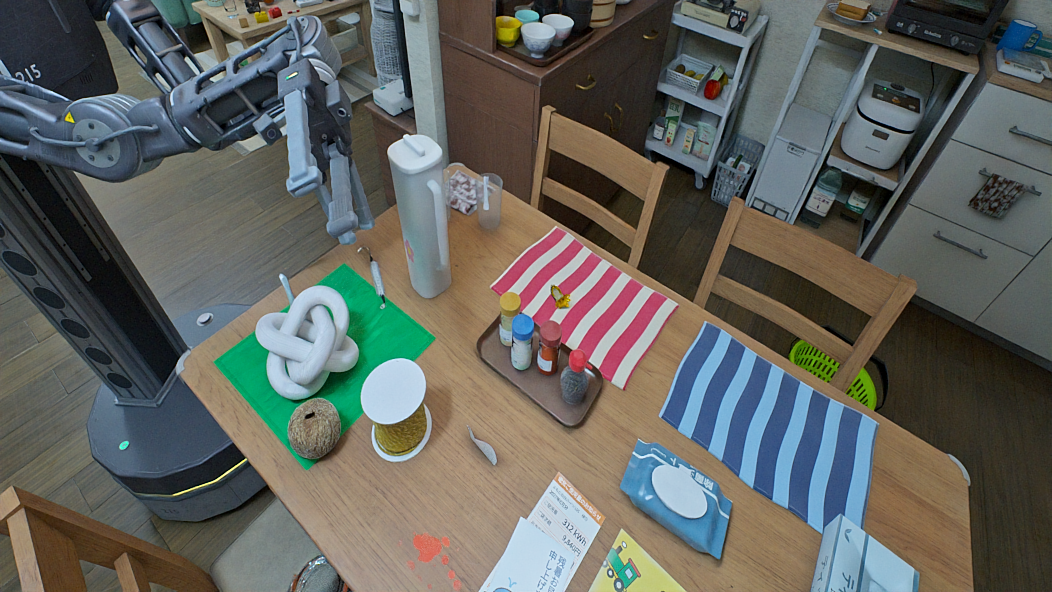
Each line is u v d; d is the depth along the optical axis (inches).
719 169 100.52
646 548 27.08
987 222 70.99
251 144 100.05
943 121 68.89
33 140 23.34
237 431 29.61
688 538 26.66
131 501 52.68
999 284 73.73
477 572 25.56
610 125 75.09
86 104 23.27
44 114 23.14
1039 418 70.55
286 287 34.51
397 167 30.81
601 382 33.50
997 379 74.86
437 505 27.68
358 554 25.66
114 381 46.88
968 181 70.08
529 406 32.49
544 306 38.53
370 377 28.30
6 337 64.98
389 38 103.83
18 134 23.49
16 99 22.71
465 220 45.07
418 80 64.01
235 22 95.95
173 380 50.89
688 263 86.99
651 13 75.97
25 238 35.56
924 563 27.82
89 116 23.37
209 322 56.51
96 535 25.06
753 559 27.18
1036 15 69.69
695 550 27.23
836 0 79.71
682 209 97.99
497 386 33.32
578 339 36.58
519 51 57.10
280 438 29.51
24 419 57.72
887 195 91.91
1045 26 69.65
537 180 55.12
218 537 51.06
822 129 85.88
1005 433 68.29
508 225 45.12
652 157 106.26
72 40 31.39
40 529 21.88
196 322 56.45
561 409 32.36
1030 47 67.63
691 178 106.10
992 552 56.91
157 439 46.85
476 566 25.75
